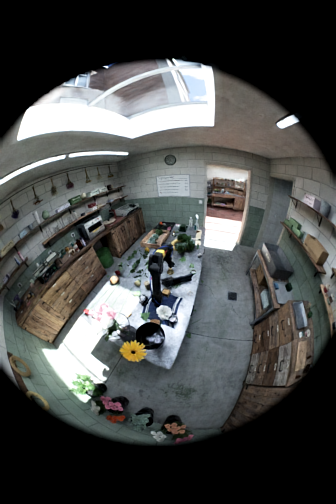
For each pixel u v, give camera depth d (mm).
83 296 1850
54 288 1262
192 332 1318
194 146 1686
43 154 436
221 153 1547
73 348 1075
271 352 400
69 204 1622
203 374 770
